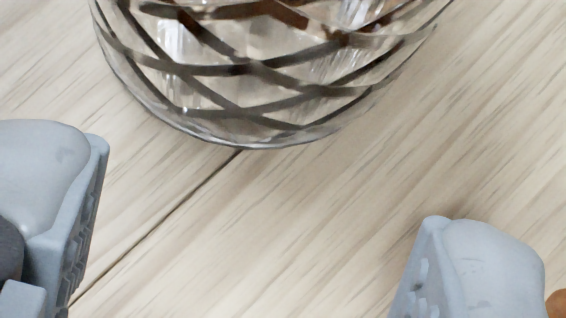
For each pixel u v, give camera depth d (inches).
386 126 12.46
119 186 12.07
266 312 11.96
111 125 12.19
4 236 3.68
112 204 12.02
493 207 12.40
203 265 11.99
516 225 12.39
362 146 12.40
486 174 12.47
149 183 12.10
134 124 12.21
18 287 3.53
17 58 12.23
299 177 12.27
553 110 12.69
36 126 4.38
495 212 12.39
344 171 12.32
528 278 4.38
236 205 12.15
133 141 12.17
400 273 12.17
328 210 12.23
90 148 4.43
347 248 12.17
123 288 11.87
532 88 12.71
